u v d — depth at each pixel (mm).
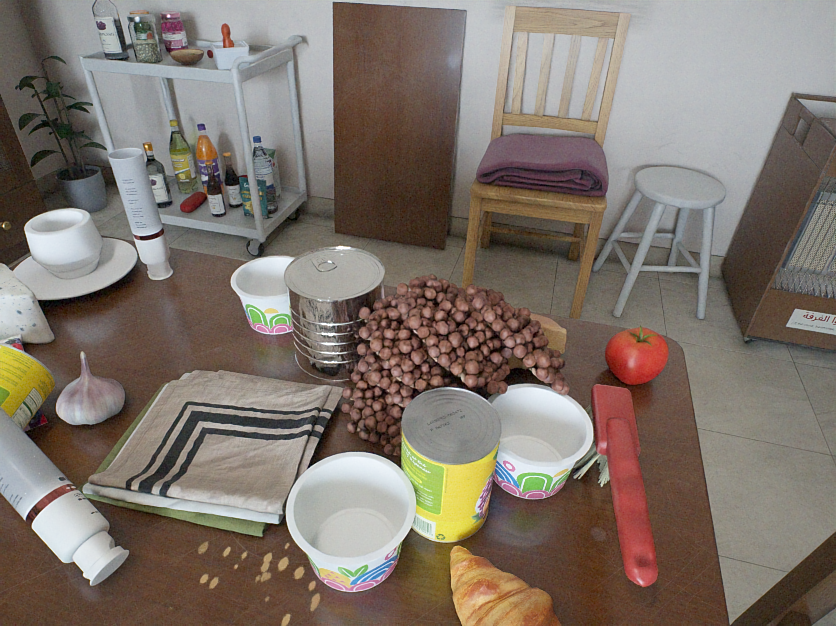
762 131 1878
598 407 487
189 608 398
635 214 2166
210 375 581
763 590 1180
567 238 2012
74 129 2687
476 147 2189
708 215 1800
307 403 543
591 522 461
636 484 407
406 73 2044
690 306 2038
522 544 444
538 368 469
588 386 594
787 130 1748
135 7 2242
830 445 1511
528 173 1720
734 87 1826
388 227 2347
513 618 357
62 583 409
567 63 1884
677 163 2014
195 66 1927
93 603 398
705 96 1866
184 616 393
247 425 523
